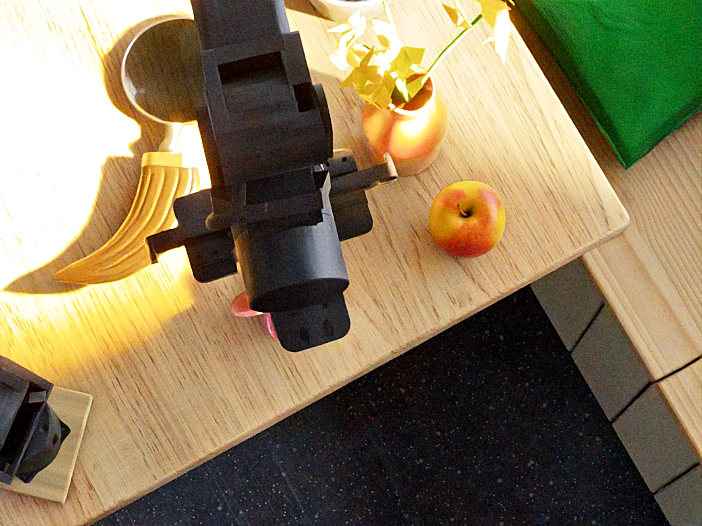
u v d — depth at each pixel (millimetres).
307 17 1519
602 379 2049
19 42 1509
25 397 1343
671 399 1744
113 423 1437
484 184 1441
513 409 2194
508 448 2183
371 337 1457
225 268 1222
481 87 1507
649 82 1752
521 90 1507
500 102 1505
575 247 1477
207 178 1485
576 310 2001
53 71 1504
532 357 2209
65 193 1480
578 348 2082
